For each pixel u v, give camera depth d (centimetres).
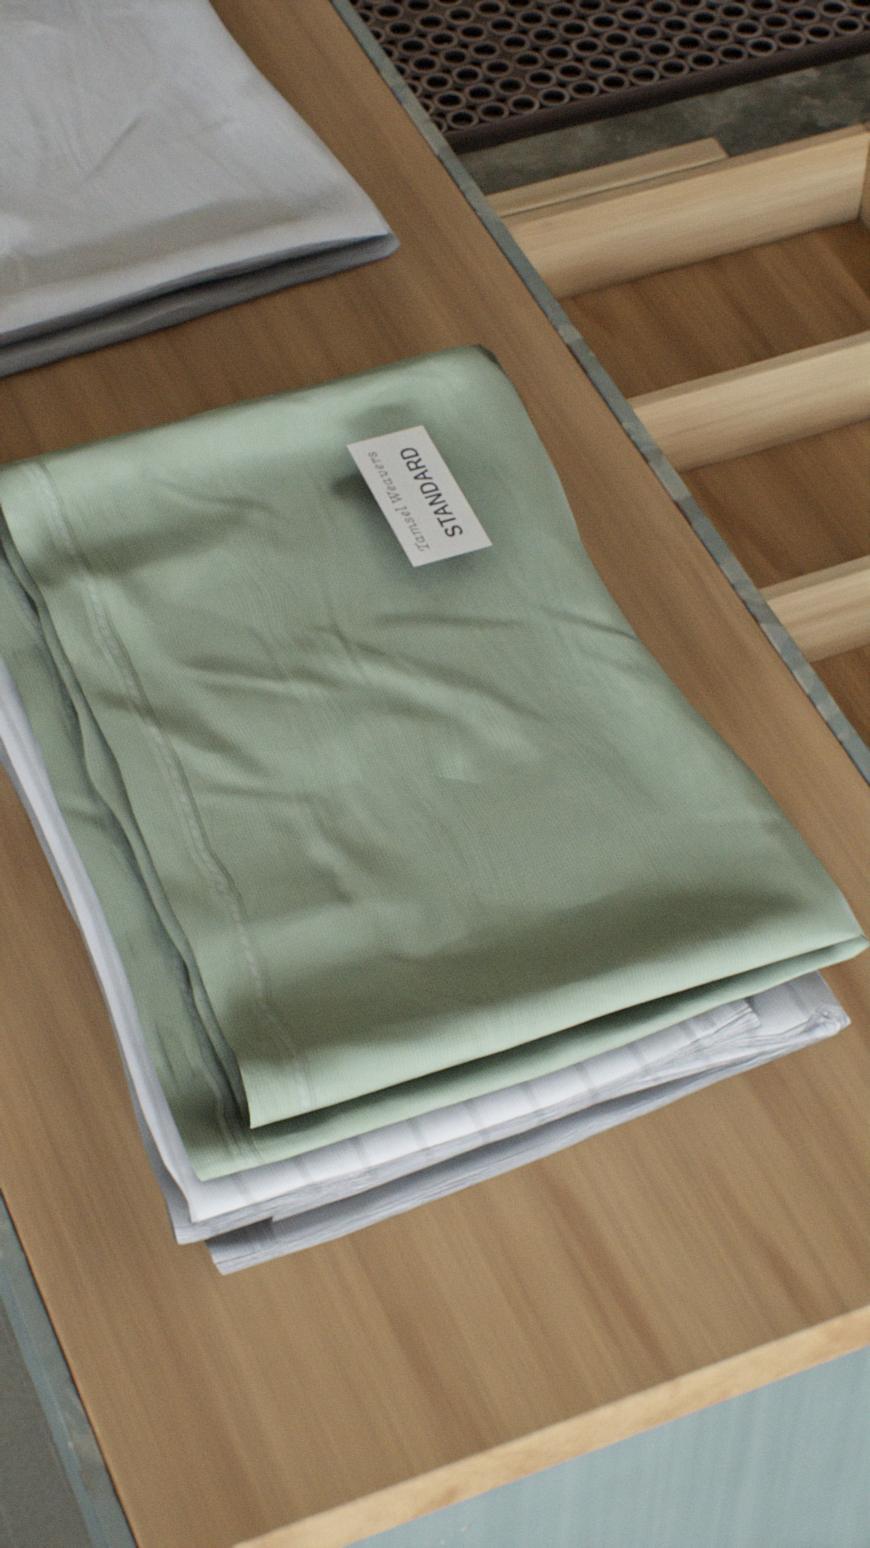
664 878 71.0
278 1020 68.1
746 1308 67.7
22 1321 67.5
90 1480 64.8
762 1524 77.0
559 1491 70.8
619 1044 68.2
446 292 91.6
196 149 94.7
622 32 294.1
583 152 283.0
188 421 80.6
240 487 80.0
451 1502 66.2
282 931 69.5
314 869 71.0
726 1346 67.0
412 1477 64.8
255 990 68.8
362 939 69.6
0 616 77.5
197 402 88.1
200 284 91.6
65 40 98.3
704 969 68.4
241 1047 67.2
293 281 91.3
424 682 75.0
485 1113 67.6
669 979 68.2
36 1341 67.0
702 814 71.9
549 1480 70.1
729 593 82.9
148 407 88.0
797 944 69.0
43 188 93.4
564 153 282.9
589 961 68.8
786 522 124.4
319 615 76.6
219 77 96.4
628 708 74.0
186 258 89.9
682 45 294.4
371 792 72.6
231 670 75.4
